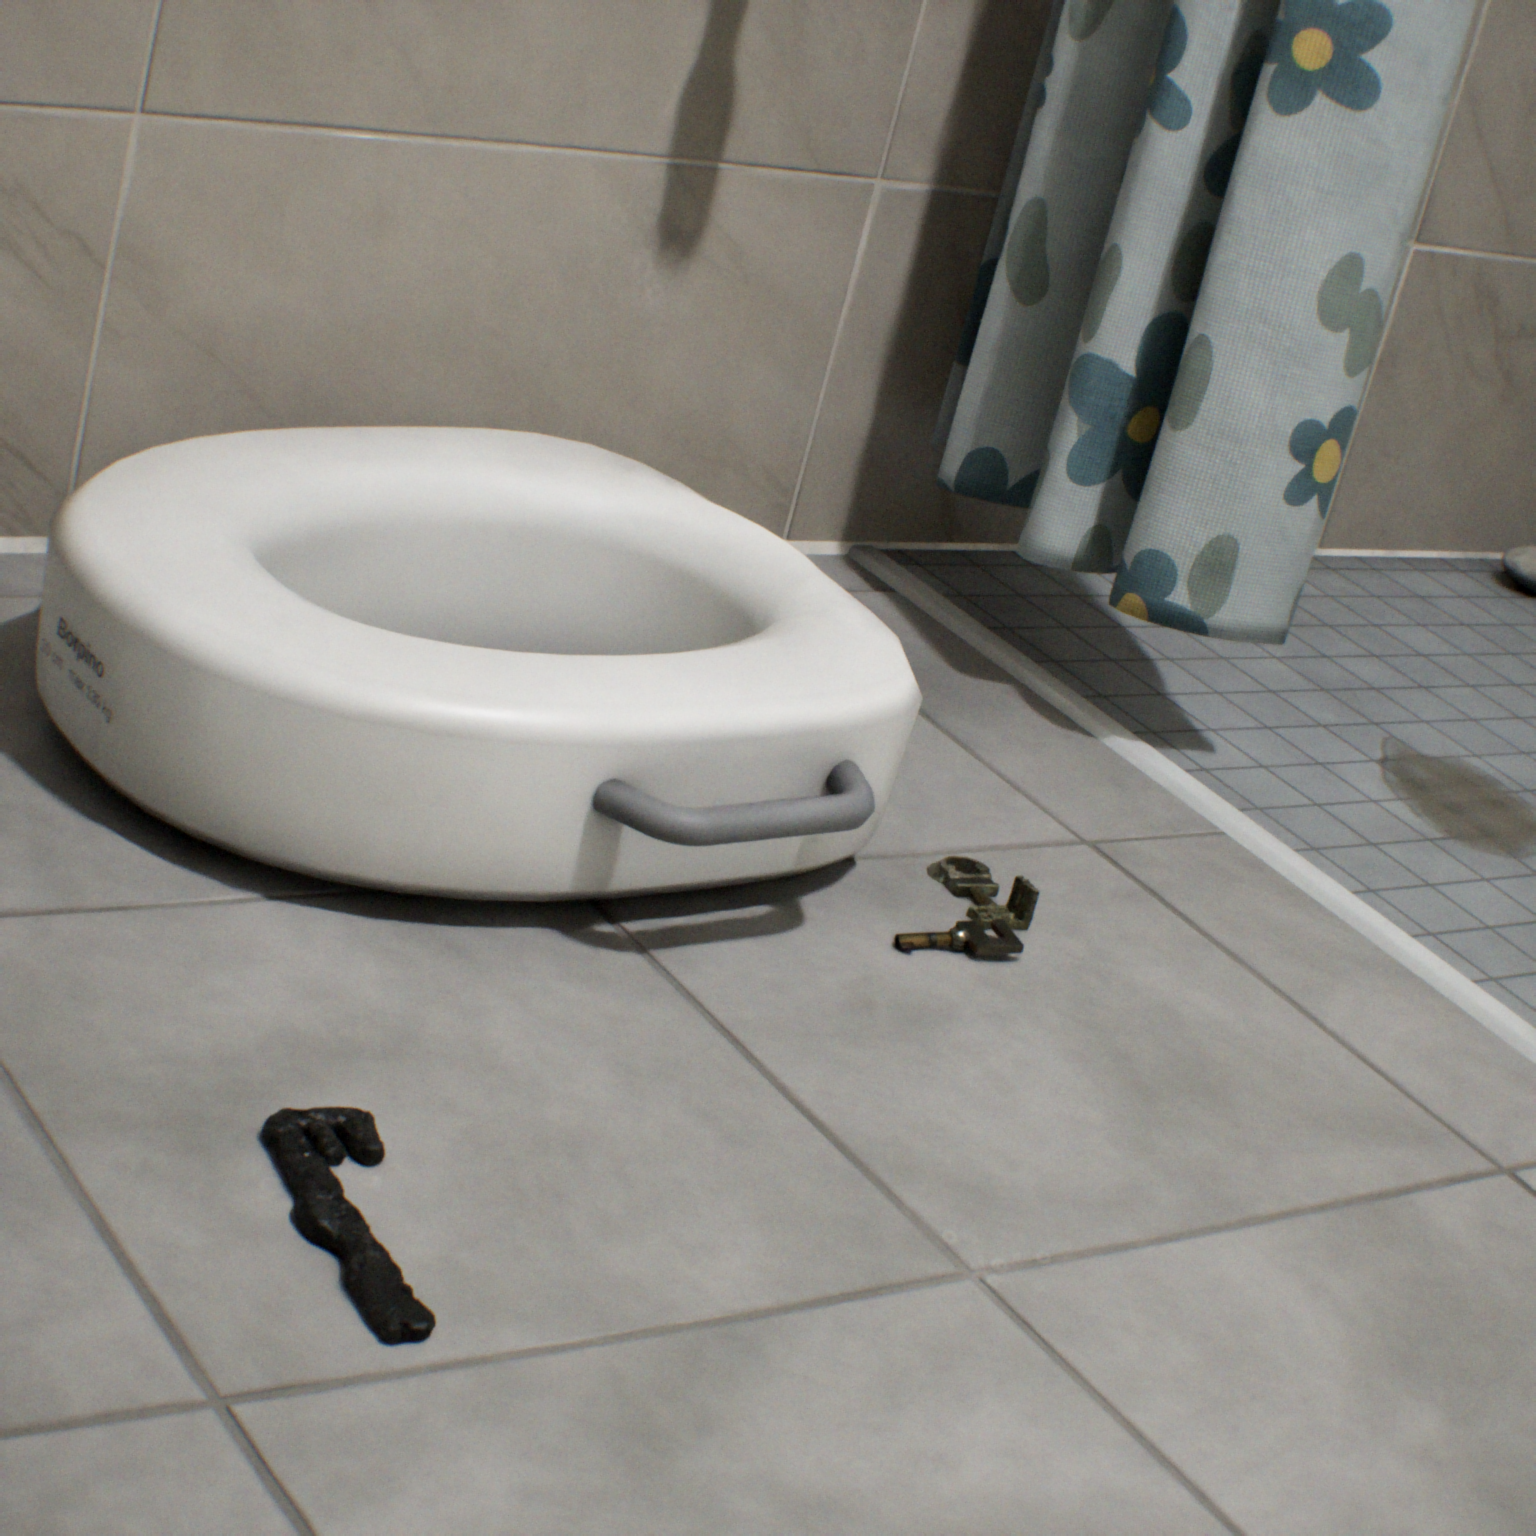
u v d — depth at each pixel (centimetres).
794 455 190.1
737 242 179.7
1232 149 164.9
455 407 174.1
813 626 147.7
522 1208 114.7
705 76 172.8
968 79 183.6
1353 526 223.7
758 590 155.6
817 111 178.4
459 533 157.6
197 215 158.8
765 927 142.4
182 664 129.3
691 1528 98.9
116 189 155.4
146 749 131.9
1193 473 166.0
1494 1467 113.9
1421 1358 120.4
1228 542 167.4
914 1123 128.5
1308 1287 123.6
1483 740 193.0
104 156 154.0
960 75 183.1
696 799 136.7
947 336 192.5
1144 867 160.4
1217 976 149.9
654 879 137.8
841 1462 104.5
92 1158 110.1
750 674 140.0
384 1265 107.3
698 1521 99.4
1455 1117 141.7
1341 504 221.7
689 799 136.4
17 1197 106.5
